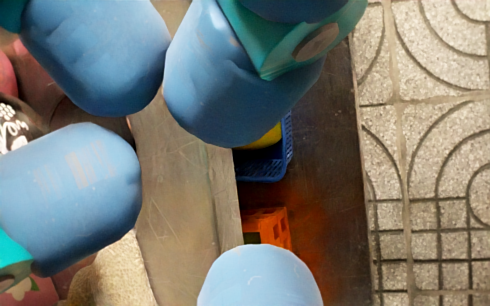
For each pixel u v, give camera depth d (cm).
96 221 6.8
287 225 103.0
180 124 6.7
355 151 96.3
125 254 34.8
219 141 6.7
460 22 102.6
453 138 107.0
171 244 34.1
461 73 104.3
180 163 32.8
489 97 102.9
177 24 31.3
